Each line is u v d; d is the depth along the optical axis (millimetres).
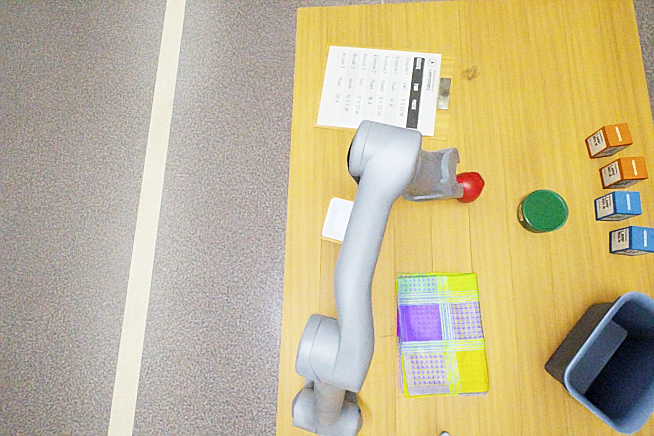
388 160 419
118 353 1743
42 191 1956
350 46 993
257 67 1993
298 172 937
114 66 2078
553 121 904
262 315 1718
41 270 1864
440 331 817
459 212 879
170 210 1868
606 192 858
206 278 1779
